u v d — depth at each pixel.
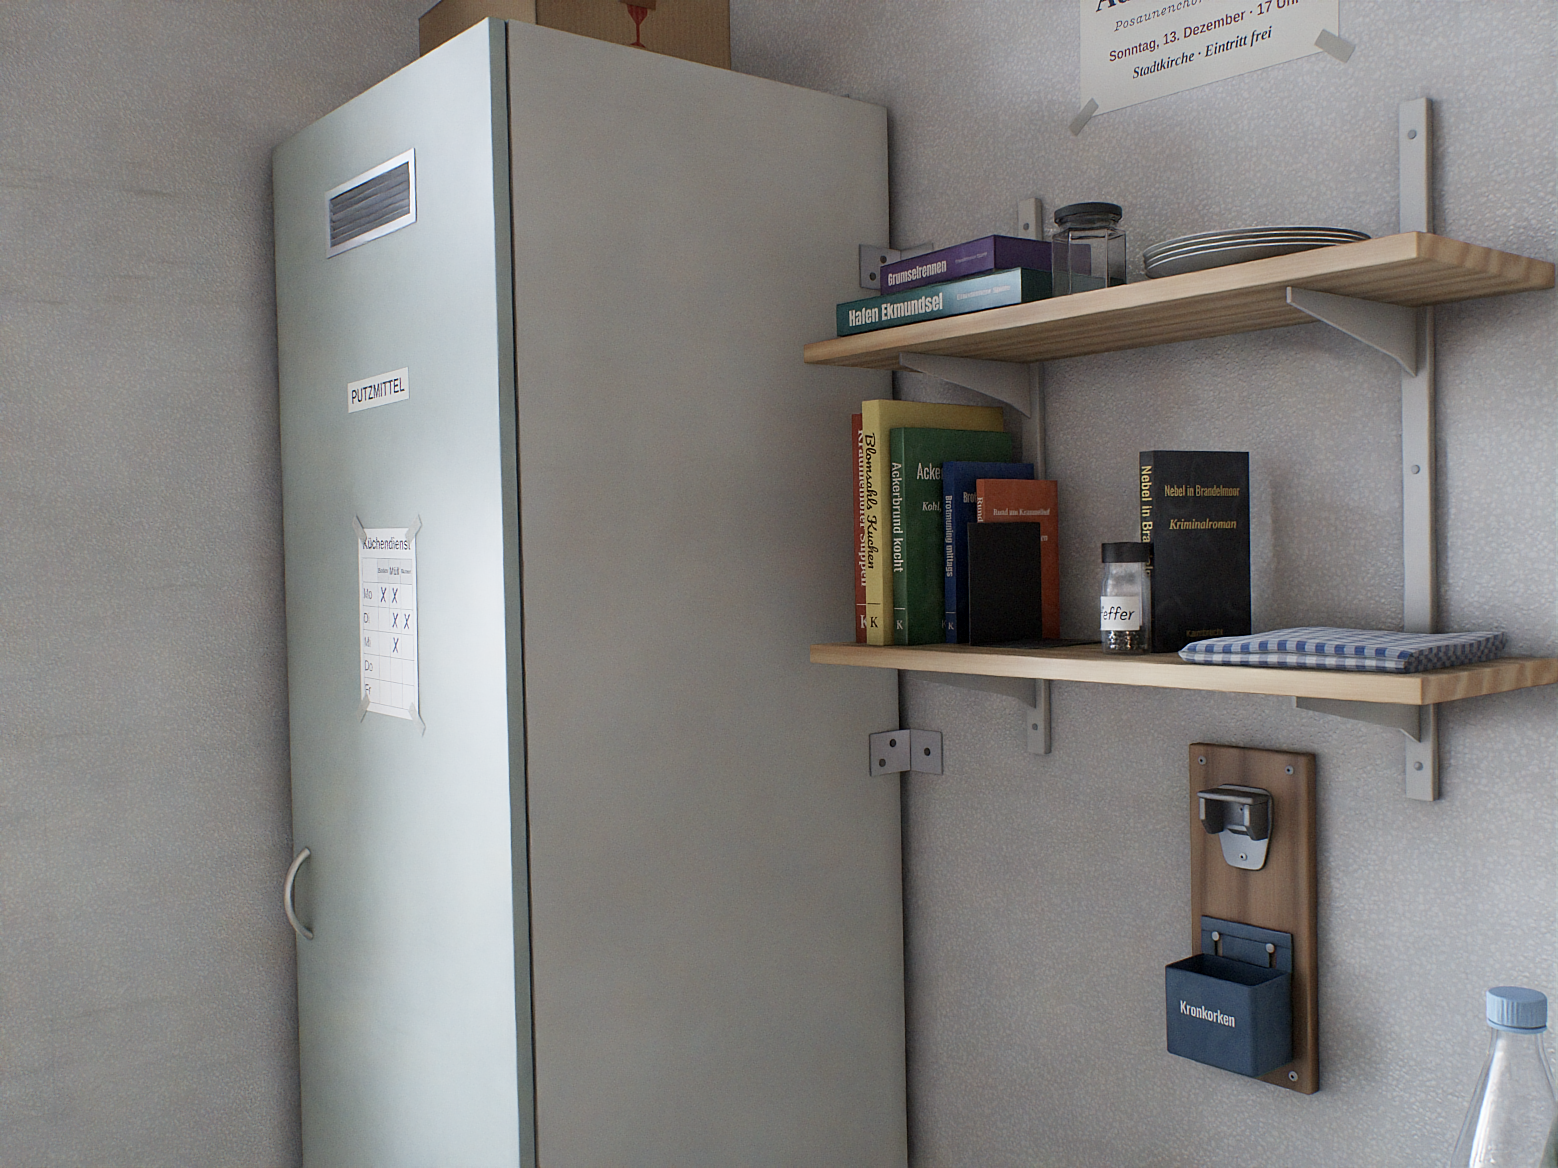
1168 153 1.497
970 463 1.558
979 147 1.694
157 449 1.828
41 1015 1.749
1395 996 1.340
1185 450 1.493
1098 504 1.580
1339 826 1.377
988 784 1.717
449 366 1.536
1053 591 1.593
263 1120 1.917
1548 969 1.235
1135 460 1.541
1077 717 1.612
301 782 1.886
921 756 1.796
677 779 1.594
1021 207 1.633
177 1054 1.848
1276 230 1.202
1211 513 1.381
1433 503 1.292
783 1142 1.691
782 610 1.685
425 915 1.623
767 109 1.666
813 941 1.718
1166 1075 1.537
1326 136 1.364
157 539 1.829
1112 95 1.547
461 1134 1.573
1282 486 1.410
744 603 1.650
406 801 1.650
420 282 1.580
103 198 1.786
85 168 1.773
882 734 1.781
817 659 1.582
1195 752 1.474
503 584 1.463
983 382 1.584
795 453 1.695
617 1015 1.548
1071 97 1.590
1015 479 1.603
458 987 1.567
